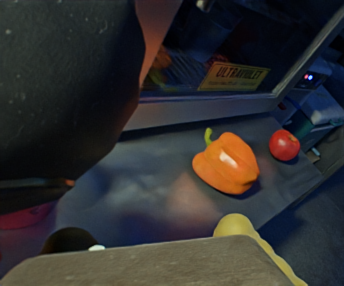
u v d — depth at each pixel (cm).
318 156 165.6
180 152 43.1
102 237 28.5
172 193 37.5
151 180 36.6
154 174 37.4
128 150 37.1
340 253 218.6
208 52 50.3
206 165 39.8
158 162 39.1
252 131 61.3
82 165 5.6
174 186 38.4
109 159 34.4
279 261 11.6
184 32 48.5
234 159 39.0
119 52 5.1
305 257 188.6
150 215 33.4
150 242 31.4
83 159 5.5
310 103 110.4
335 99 152.5
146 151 38.9
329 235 224.0
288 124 116.7
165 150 41.3
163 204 35.5
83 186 30.4
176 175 39.8
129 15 5.2
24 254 23.7
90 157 5.7
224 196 43.5
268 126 67.8
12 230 24.2
